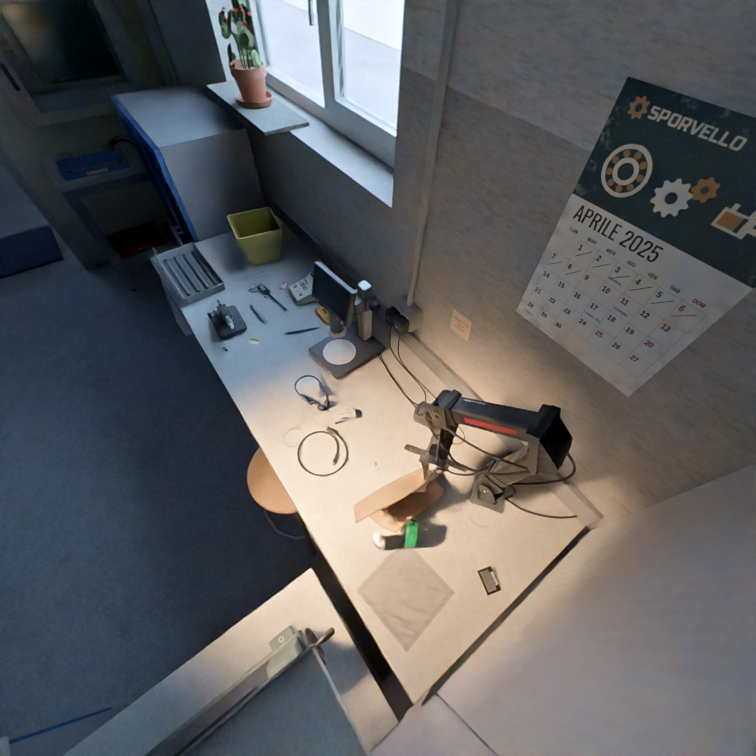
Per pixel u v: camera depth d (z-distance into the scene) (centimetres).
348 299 100.6
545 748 37.5
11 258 287.9
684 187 48.9
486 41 61.0
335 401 120.6
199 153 144.9
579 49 51.3
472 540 97.0
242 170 159.0
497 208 75.3
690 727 27.3
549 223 67.6
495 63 61.5
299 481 104.5
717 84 42.3
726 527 48.2
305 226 163.2
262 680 79.5
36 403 214.0
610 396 75.2
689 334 57.1
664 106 46.6
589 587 66.2
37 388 220.0
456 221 86.5
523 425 69.4
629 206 55.3
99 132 233.3
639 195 53.5
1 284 271.2
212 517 180.7
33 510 179.4
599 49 49.5
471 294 94.8
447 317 108.5
